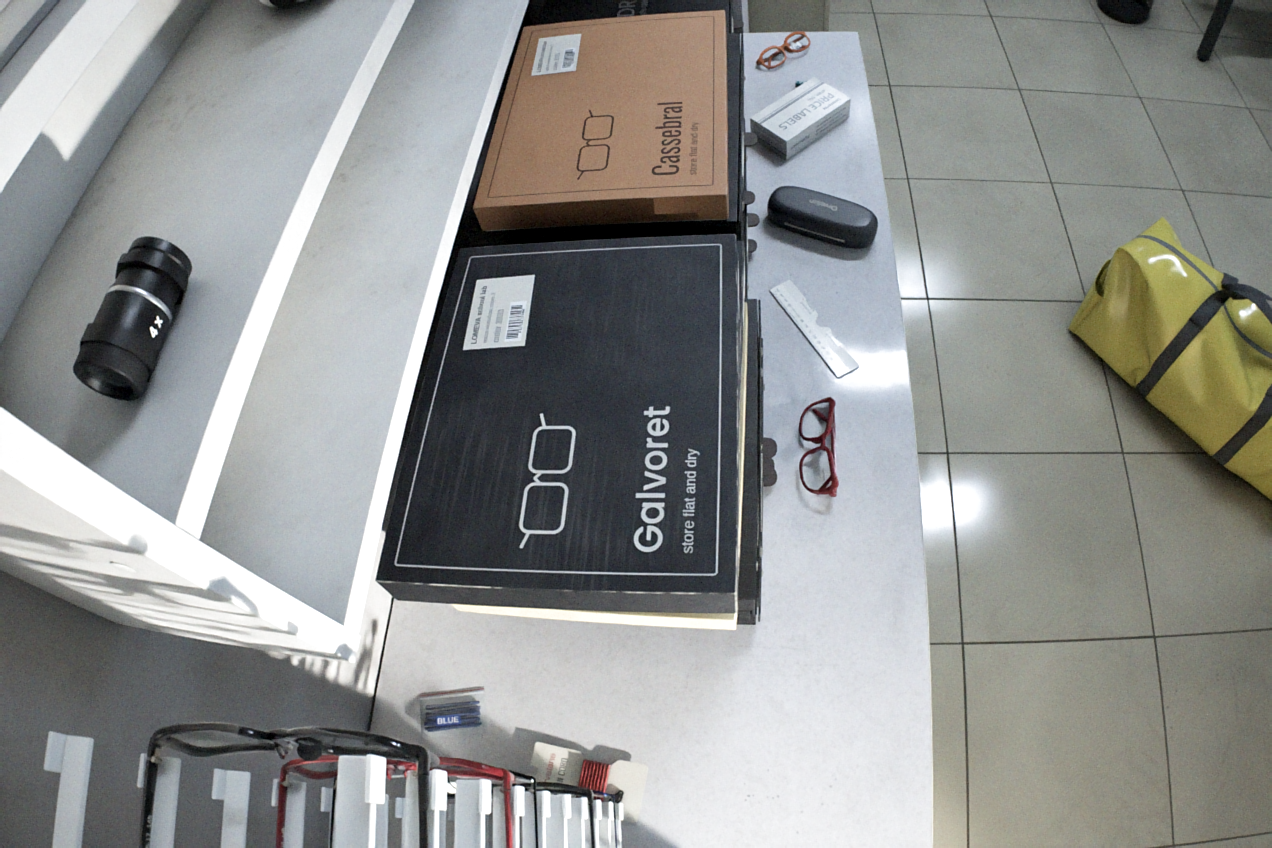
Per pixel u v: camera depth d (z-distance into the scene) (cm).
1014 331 192.3
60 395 34.8
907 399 94.5
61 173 41.6
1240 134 217.1
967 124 232.1
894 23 263.3
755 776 75.5
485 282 71.6
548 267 71.6
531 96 89.2
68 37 22.6
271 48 47.9
